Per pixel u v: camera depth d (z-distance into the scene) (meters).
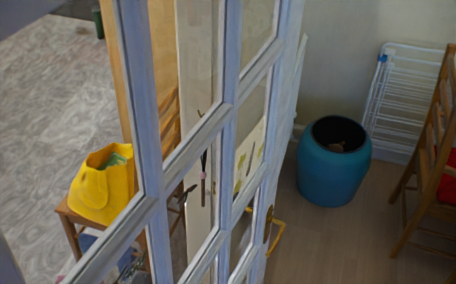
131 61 0.512
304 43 2.273
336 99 2.793
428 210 2.183
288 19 0.935
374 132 2.871
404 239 2.341
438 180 2.044
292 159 2.947
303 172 2.587
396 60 2.528
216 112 0.790
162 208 0.689
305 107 2.893
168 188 0.685
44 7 0.363
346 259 2.450
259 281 1.643
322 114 2.892
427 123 2.299
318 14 2.482
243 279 1.391
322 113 2.887
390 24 2.411
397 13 2.365
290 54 1.026
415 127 2.767
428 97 2.618
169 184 0.688
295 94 2.371
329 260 2.443
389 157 2.944
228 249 1.114
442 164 1.983
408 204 2.716
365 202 2.719
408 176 2.547
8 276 0.431
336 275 2.384
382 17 2.399
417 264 2.441
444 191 2.159
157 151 0.613
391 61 2.540
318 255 2.463
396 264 2.438
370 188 2.794
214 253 1.019
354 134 2.719
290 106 2.254
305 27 2.550
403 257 2.468
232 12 0.698
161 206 0.683
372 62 2.574
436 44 2.413
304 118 2.950
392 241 2.536
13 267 0.435
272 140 1.153
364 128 2.756
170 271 0.809
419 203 2.178
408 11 2.344
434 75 2.525
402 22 2.387
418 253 2.488
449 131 1.868
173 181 0.693
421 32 2.394
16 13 0.341
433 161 2.089
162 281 0.812
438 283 2.369
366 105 2.654
